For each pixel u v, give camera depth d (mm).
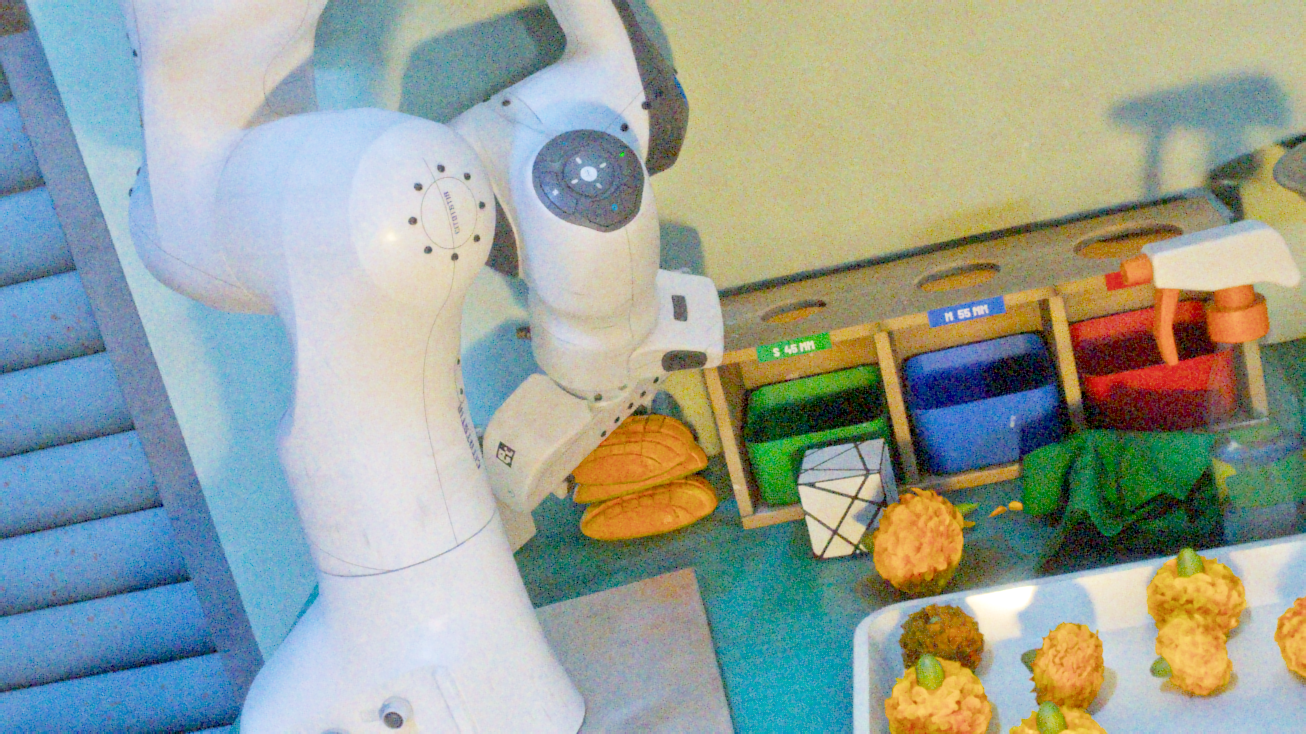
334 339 895
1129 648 981
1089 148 1302
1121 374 1195
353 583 970
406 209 848
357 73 1340
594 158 1065
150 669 1640
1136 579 1004
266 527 1483
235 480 1470
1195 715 905
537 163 1063
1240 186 1301
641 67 1148
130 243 1407
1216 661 898
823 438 1234
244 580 1503
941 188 1324
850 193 1333
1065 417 1262
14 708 1660
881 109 1308
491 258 1127
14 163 1469
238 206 899
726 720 1000
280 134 901
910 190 1327
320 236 858
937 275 1278
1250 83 1274
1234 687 920
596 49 1149
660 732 1006
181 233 941
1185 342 1301
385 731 982
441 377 945
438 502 960
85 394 1536
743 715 1021
